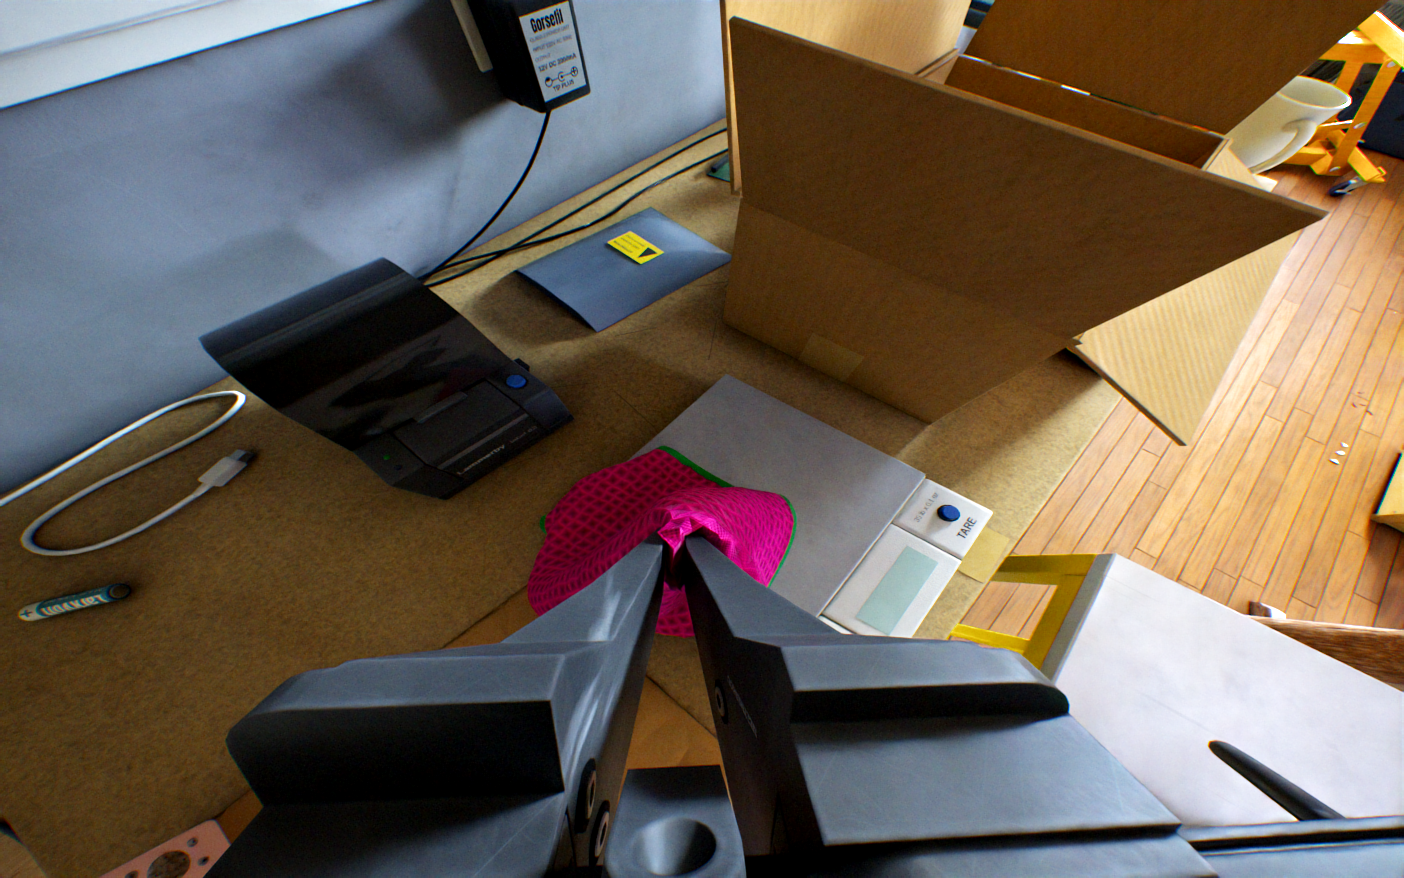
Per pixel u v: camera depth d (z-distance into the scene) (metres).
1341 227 1.707
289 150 0.293
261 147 0.282
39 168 0.229
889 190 0.198
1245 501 1.184
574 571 0.192
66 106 0.221
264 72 0.259
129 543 0.306
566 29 0.312
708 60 0.478
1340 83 1.615
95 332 0.292
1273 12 0.271
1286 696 0.288
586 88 0.355
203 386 0.364
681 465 0.295
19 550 0.302
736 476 0.303
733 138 0.239
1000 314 0.241
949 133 0.159
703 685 0.280
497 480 0.336
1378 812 0.262
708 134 0.541
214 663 0.276
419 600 0.296
